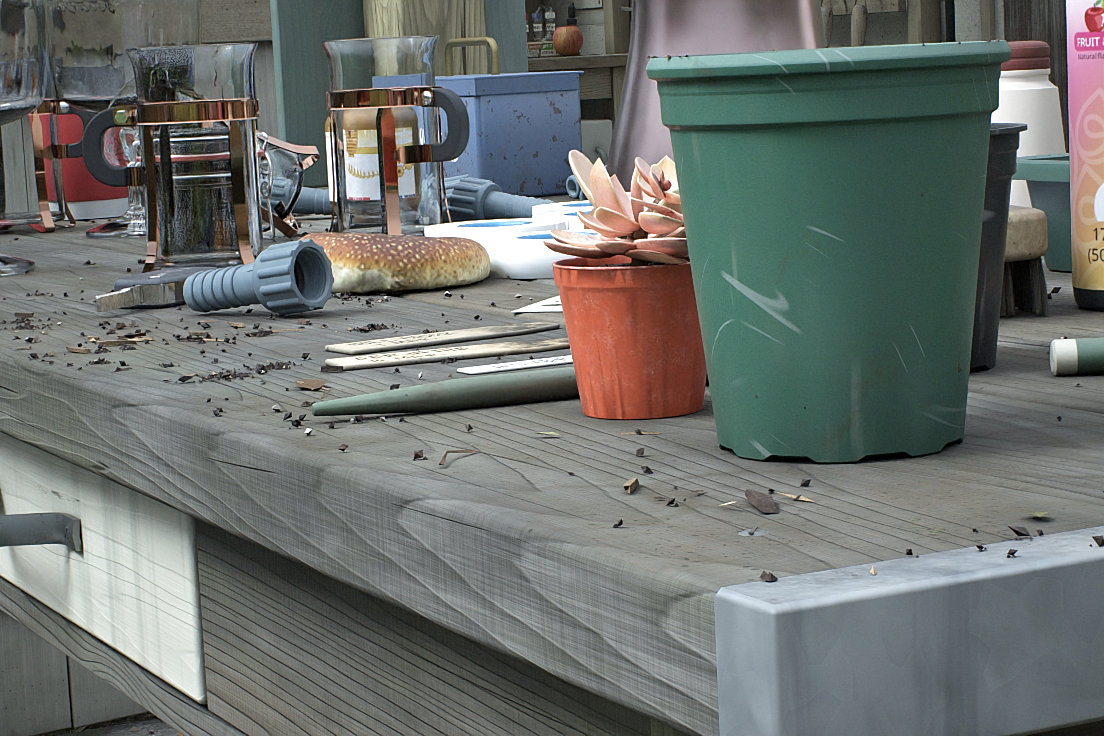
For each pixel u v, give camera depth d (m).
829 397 0.702
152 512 1.019
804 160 0.687
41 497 1.173
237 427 0.838
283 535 0.798
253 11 3.551
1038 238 1.029
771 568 0.572
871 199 0.688
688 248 0.731
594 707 0.681
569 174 2.063
